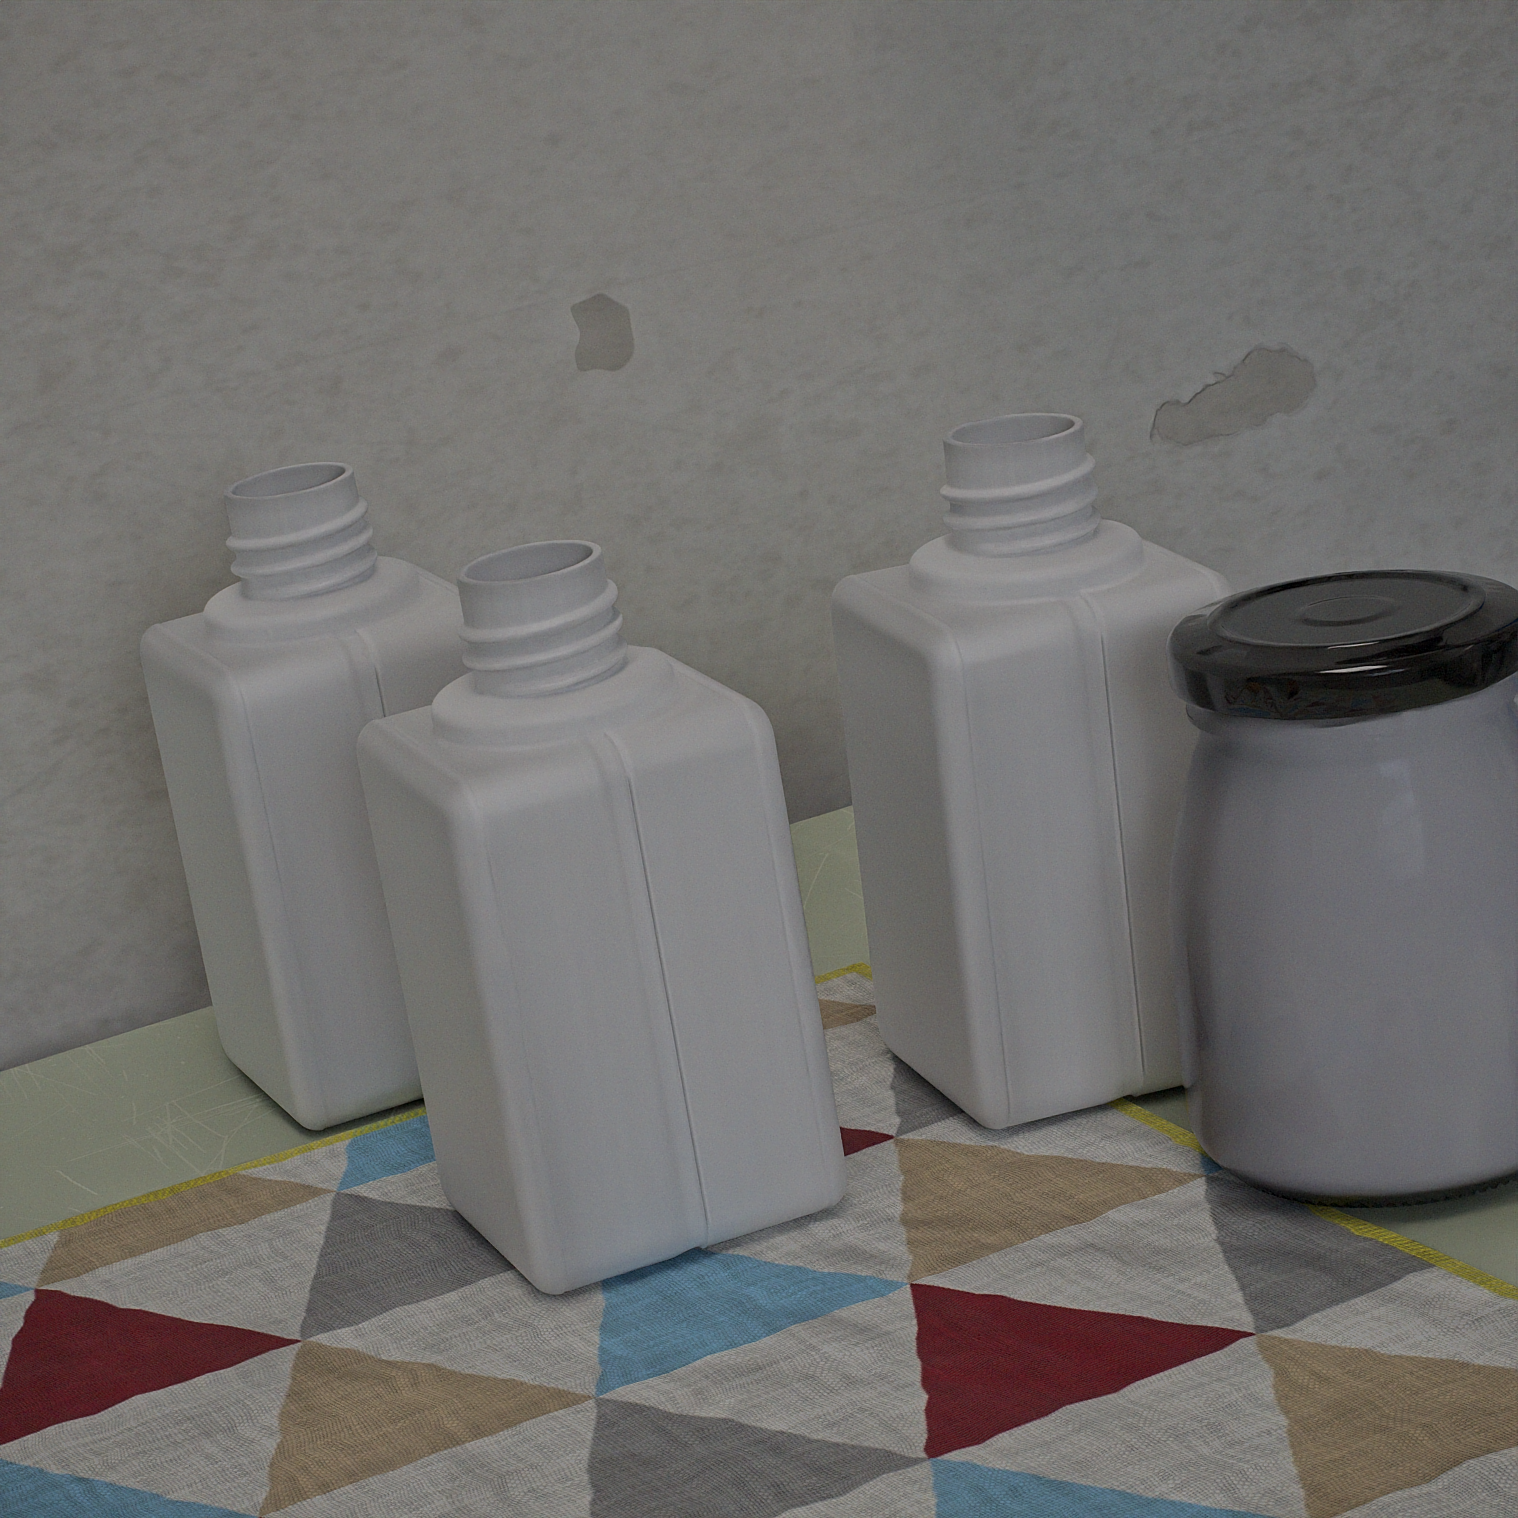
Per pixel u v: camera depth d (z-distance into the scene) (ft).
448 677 2.761
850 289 3.280
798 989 2.486
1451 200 3.490
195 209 3.053
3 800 3.077
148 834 3.128
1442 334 3.511
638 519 3.243
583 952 2.431
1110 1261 2.417
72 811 3.101
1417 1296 2.313
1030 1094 2.589
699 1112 2.479
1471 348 3.525
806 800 3.348
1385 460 3.511
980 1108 2.591
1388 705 2.333
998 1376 2.303
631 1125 2.464
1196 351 3.417
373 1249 2.601
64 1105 2.929
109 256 3.034
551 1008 2.431
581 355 3.198
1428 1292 2.315
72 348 3.035
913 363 3.314
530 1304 2.487
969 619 2.533
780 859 2.465
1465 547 3.560
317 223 3.093
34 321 3.020
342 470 2.806
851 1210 2.540
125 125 3.021
